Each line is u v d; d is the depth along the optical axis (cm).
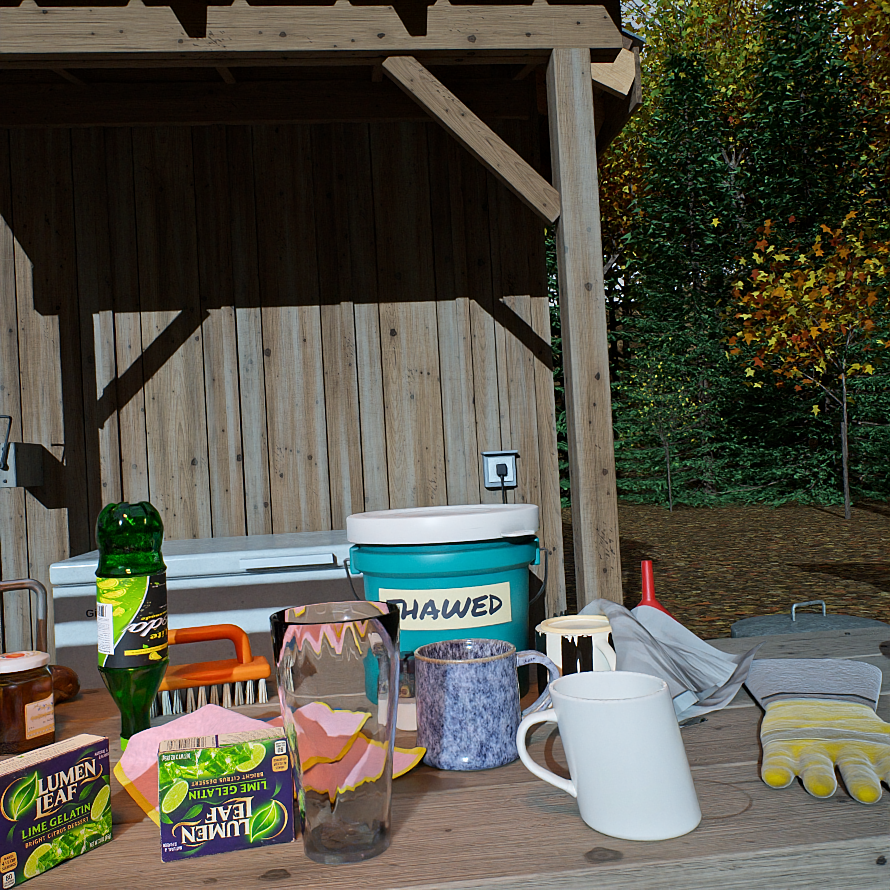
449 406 309.7
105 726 90.5
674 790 57.1
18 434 294.8
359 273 307.7
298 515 303.5
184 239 302.0
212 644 231.0
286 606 233.2
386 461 307.1
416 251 309.9
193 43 196.3
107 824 61.2
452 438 309.5
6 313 295.4
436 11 202.0
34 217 297.1
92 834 60.0
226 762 58.3
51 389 296.3
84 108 296.0
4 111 293.4
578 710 57.6
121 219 300.0
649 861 54.0
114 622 79.5
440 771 71.8
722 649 109.7
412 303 309.3
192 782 57.8
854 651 104.7
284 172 306.0
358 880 53.6
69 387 296.9
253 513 302.0
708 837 56.8
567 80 204.3
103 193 298.1
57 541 295.2
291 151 306.4
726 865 54.2
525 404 310.9
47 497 295.3
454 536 86.4
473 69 311.2
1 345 295.0
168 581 230.3
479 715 71.3
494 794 66.2
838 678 84.6
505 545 89.9
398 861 55.8
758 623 251.0
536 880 53.0
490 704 71.6
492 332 311.9
